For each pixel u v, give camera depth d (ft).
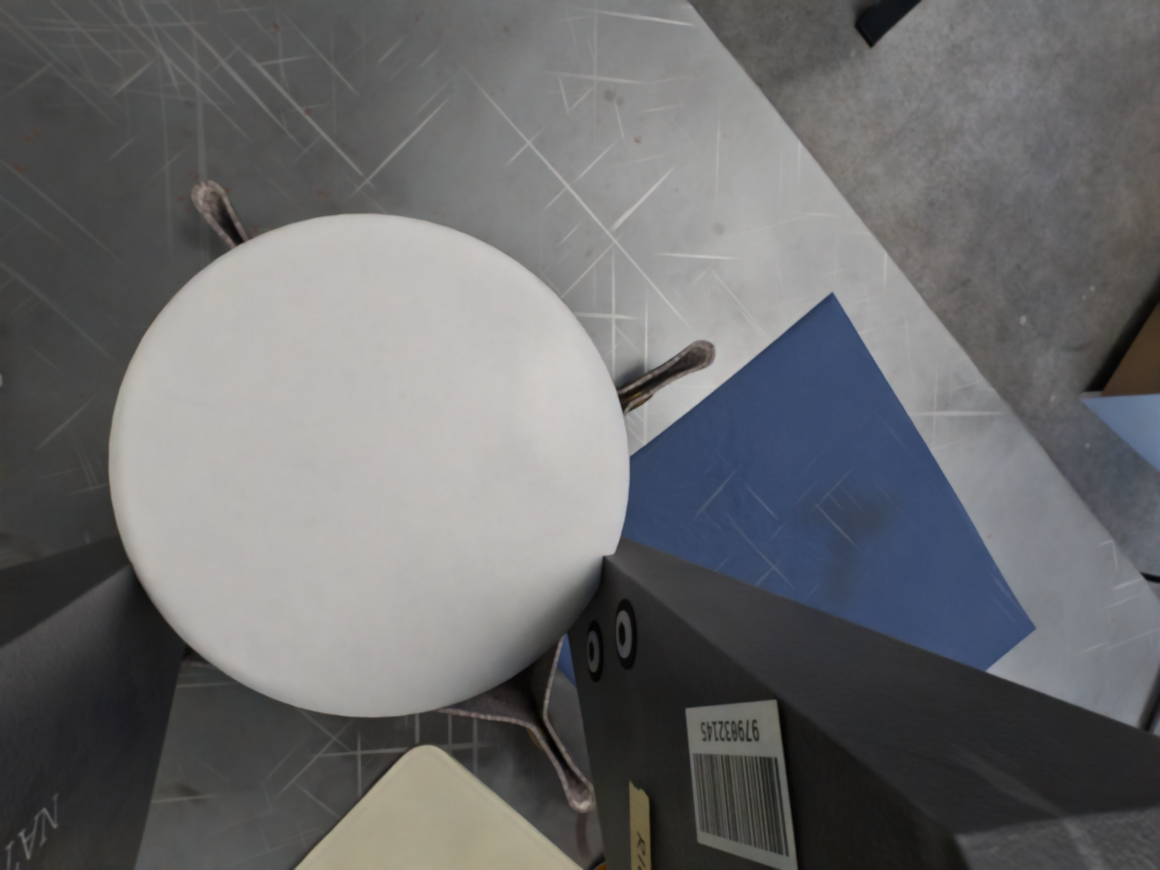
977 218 4.686
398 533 0.300
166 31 1.072
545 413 0.315
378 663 0.302
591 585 0.331
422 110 1.158
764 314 1.320
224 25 1.087
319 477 0.288
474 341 0.303
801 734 0.170
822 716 0.170
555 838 1.327
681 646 0.240
